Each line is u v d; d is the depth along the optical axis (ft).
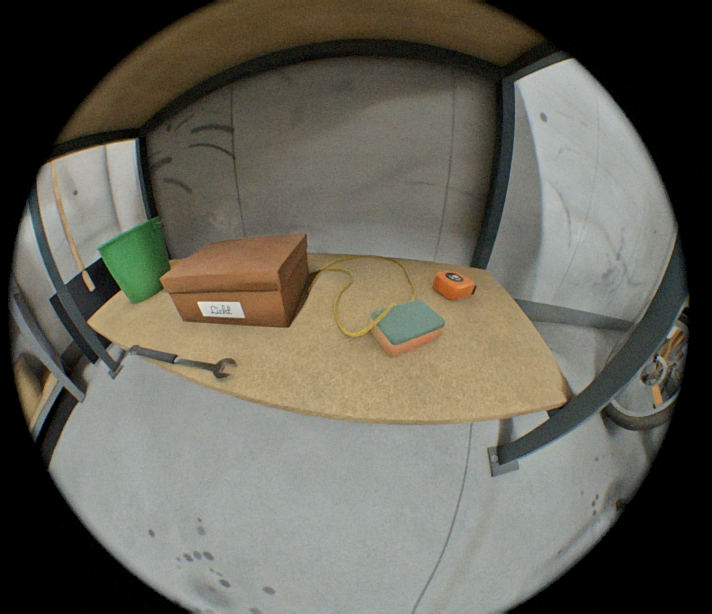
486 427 1.108
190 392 1.299
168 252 2.051
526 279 1.759
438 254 1.813
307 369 0.773
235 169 1.450
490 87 0.650
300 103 1.045
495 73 0.473
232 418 1.190
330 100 1.025
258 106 1.038
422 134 1.140
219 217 1.787
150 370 1.387
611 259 1.125
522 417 1.097
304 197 1.628
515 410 0.560
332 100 1.025
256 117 1.113
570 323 1.972
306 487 0.869
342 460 1.025
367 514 0.738
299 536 0.605
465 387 0.683
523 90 0.519
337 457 1.040
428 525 0.637
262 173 1.487
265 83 0.876
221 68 0.574
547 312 1.956
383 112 1.064
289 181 1.536
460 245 1.710
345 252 1.943
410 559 0.468
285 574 0.378
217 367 0.725
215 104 0.948
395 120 1.098
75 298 0.900
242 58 0.543
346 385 0.718
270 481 0.872
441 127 1.061
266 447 1.056
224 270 0.782
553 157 0.847
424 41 0.432
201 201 1.660
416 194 1.493
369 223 1.728
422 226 1.668
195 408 1.193
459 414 0.594
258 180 1.532
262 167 1.448
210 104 0.935
